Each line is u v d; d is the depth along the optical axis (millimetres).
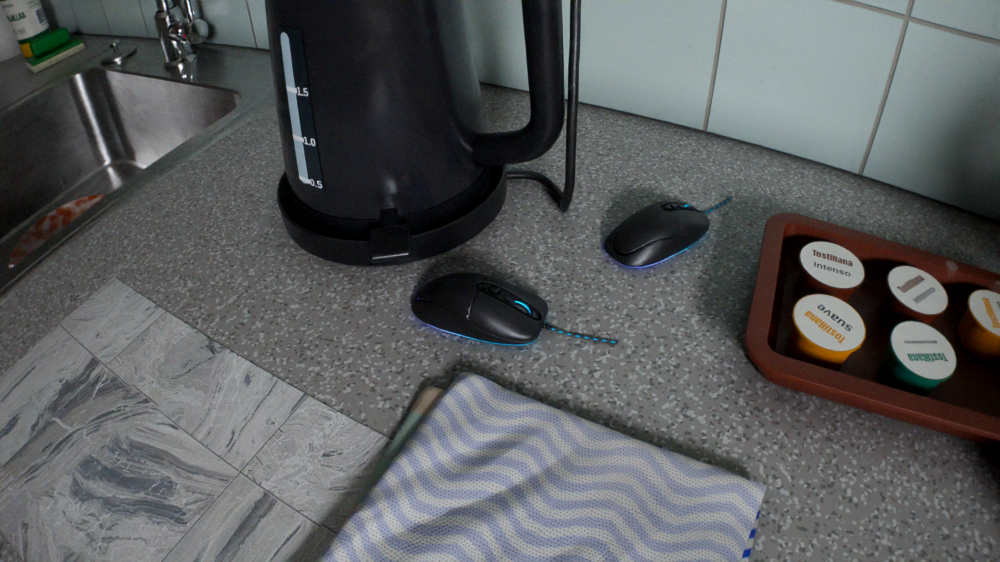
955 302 338
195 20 683
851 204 437
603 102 560
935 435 273
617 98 549
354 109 344
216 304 382
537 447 284
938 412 251
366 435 302
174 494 273
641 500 259
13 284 402
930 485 251
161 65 754
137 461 288
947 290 339
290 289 391
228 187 493
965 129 387
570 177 393
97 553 243
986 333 291
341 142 358
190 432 304
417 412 306
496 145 394
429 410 307
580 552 241
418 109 355
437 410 300
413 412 307
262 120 587
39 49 843
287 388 327
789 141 485
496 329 339
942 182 423
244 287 394
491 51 586
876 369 308
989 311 298
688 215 398
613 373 327
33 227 739
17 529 249
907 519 239
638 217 395
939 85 381
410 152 368
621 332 350
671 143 512
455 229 403
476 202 431
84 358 346
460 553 244
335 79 334
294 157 383
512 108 572
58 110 789
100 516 260
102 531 253
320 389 327
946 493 245
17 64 911
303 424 308
